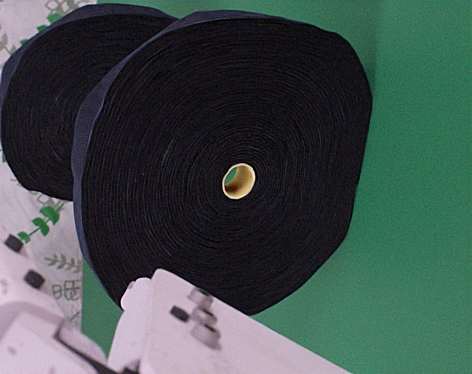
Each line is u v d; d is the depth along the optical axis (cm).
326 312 60.5
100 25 65.3
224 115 46.6
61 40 64.3
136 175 44.9
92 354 12.0
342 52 49.8
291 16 61.9
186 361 11.3
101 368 11.7
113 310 111.5
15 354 10.7
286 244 53.8
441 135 47.1
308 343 63.3
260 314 70.5
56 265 123.2
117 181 44.3
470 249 45.5
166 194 46.6
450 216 46.9
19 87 65.3
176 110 44.7
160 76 43.5
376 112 53.0
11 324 11.2
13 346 10.7
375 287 54.5
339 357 59.2
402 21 49.5
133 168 44.5
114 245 45.9
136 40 68.2
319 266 56.6
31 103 67.1
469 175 45.1
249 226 51.3
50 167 73.1
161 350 11.1
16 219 115.5
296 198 52.6
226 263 51.4
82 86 68.7
